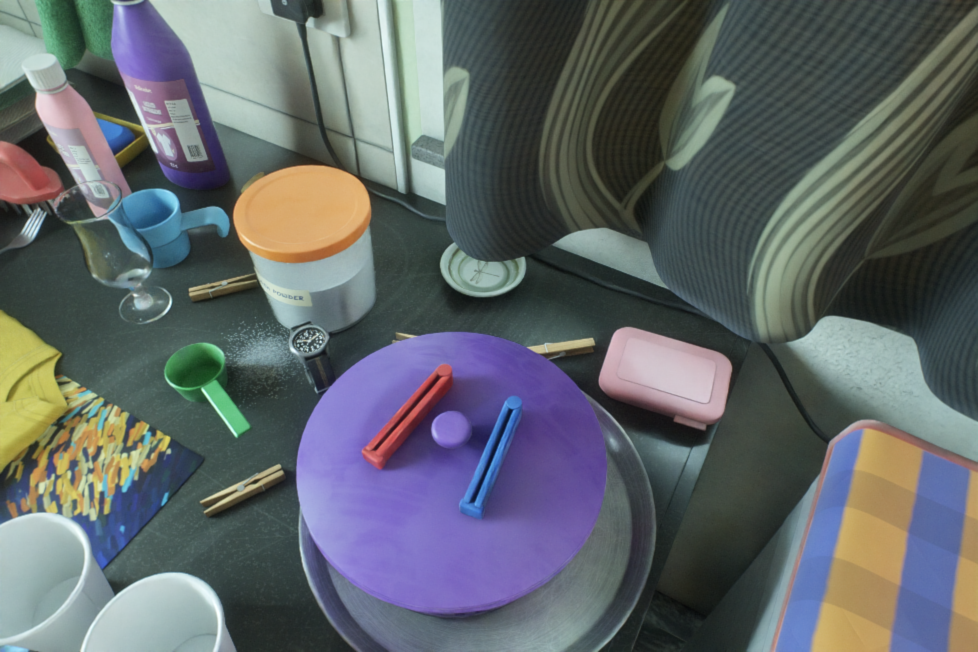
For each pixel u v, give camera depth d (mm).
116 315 742
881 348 693
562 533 485
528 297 768
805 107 446
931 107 419
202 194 874
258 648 529
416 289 773
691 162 546
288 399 676
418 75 741
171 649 518
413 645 528
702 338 733
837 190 465
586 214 666
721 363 678
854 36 402
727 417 880
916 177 496
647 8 513
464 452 511
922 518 487
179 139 817
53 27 868
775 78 449
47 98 708
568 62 516
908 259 550
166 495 608
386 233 832
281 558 574
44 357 699
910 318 593
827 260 515
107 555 573
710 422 641
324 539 482
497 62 498
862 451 521
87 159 752
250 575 565
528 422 531
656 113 582
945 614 446
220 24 832
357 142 856
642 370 669
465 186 600
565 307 759
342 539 480
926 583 459
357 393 554
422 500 488
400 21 709
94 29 883
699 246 574
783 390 799
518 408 517
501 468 505
